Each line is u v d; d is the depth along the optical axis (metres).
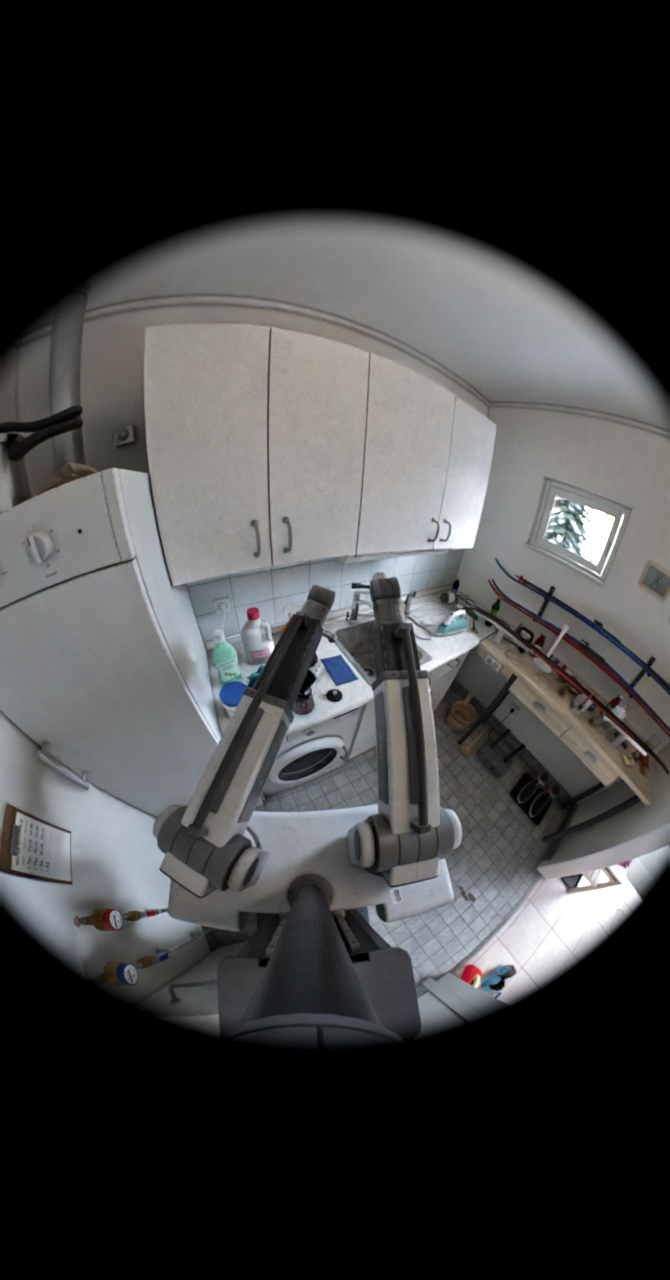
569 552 0.931
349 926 0.189
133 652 0.388
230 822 0.260
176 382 0.298
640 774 0.351
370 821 0.306
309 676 0.829
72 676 0.333
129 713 0.453
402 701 0.361
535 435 0.792
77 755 0.424
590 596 0.833
